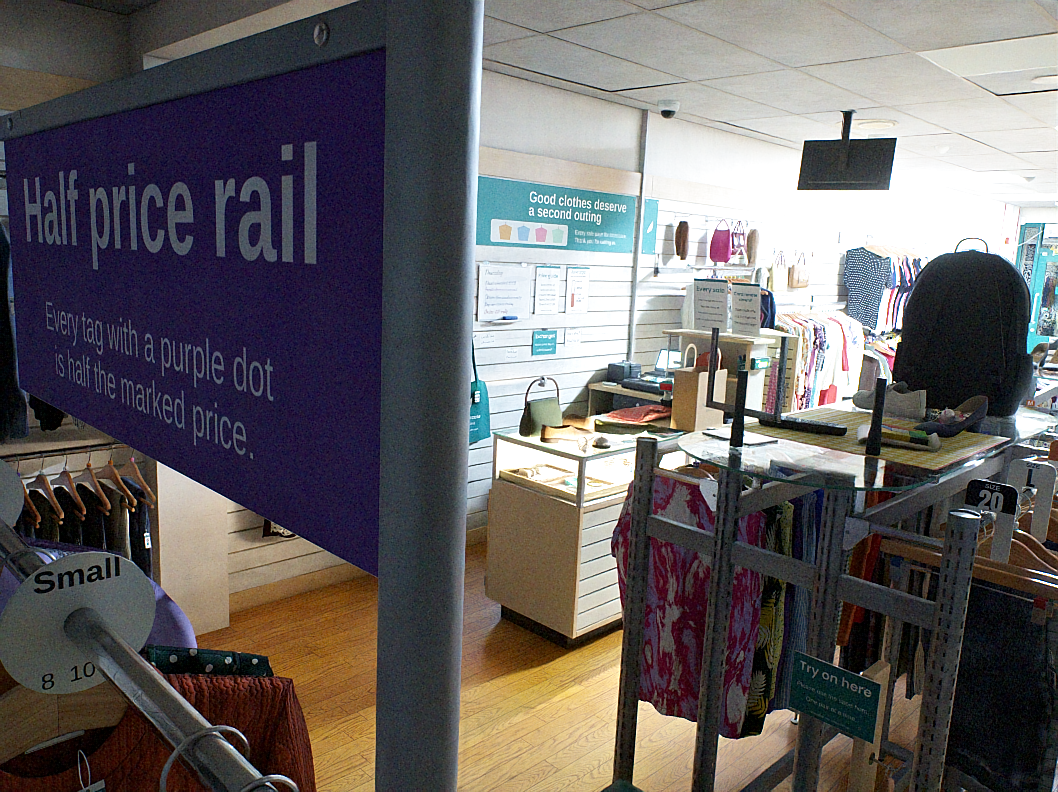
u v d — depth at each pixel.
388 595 0.296
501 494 3.877
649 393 5.215
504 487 3.858
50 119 0.549
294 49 0.326
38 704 0.675
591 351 5.495
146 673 0.533
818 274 7.612
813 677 1.582
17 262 0.650
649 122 5.503
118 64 3.230
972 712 1.870
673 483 2.339
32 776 0.695
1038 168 7.523
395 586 0.294
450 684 0.306
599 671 3.537
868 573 2.840
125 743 0.729
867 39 3.582
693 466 2.288
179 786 0.771
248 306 0.381
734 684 2.249
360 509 0.329
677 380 4.105
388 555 0.294
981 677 1.846
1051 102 4.674
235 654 0.877
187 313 0.429
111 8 3.138
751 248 6.584
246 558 3.935
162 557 3.520
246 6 2.562
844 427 2.092
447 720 0.307
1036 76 4.104
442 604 0.296
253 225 0.370
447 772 0.312
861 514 1.852
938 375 2.580
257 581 3.996
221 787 0.434
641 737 3.063
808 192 7.275
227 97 0.377
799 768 1.853
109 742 0.719
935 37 3.501
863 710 1.517
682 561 2.335
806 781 1.848
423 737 0.302
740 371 1.898
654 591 2.413
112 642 0.572
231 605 3.912
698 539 2.009
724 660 2.003
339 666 3.476
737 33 3.585
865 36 3.537
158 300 0.455
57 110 0.537
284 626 3.816
